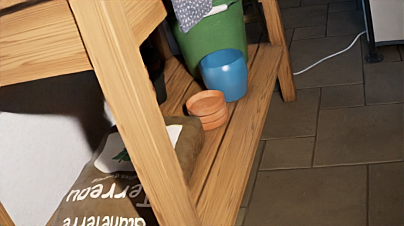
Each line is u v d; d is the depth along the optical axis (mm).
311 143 1551
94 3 568
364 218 1200
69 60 642
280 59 1611
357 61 1961
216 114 1297
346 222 1208
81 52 629
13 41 647
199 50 1518
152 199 738
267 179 1454
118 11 600
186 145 1160
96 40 598
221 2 1422
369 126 1543
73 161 1350
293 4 2791
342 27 2314
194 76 1622
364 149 1448
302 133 1614
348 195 1294
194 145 1193
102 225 995
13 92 1123
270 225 1279
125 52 612
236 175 1110
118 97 642
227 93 1391
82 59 636
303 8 2688
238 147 1207
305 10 2651
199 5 749
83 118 1416
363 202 1252
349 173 1372
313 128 1622
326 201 1299
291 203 1332
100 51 607
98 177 1113
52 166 1254
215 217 1003
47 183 1226
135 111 648
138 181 1049
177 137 1186
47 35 627
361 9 2472
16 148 1120
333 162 1437
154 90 1382
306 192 1355
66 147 1323
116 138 1256
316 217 1256
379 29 1927
